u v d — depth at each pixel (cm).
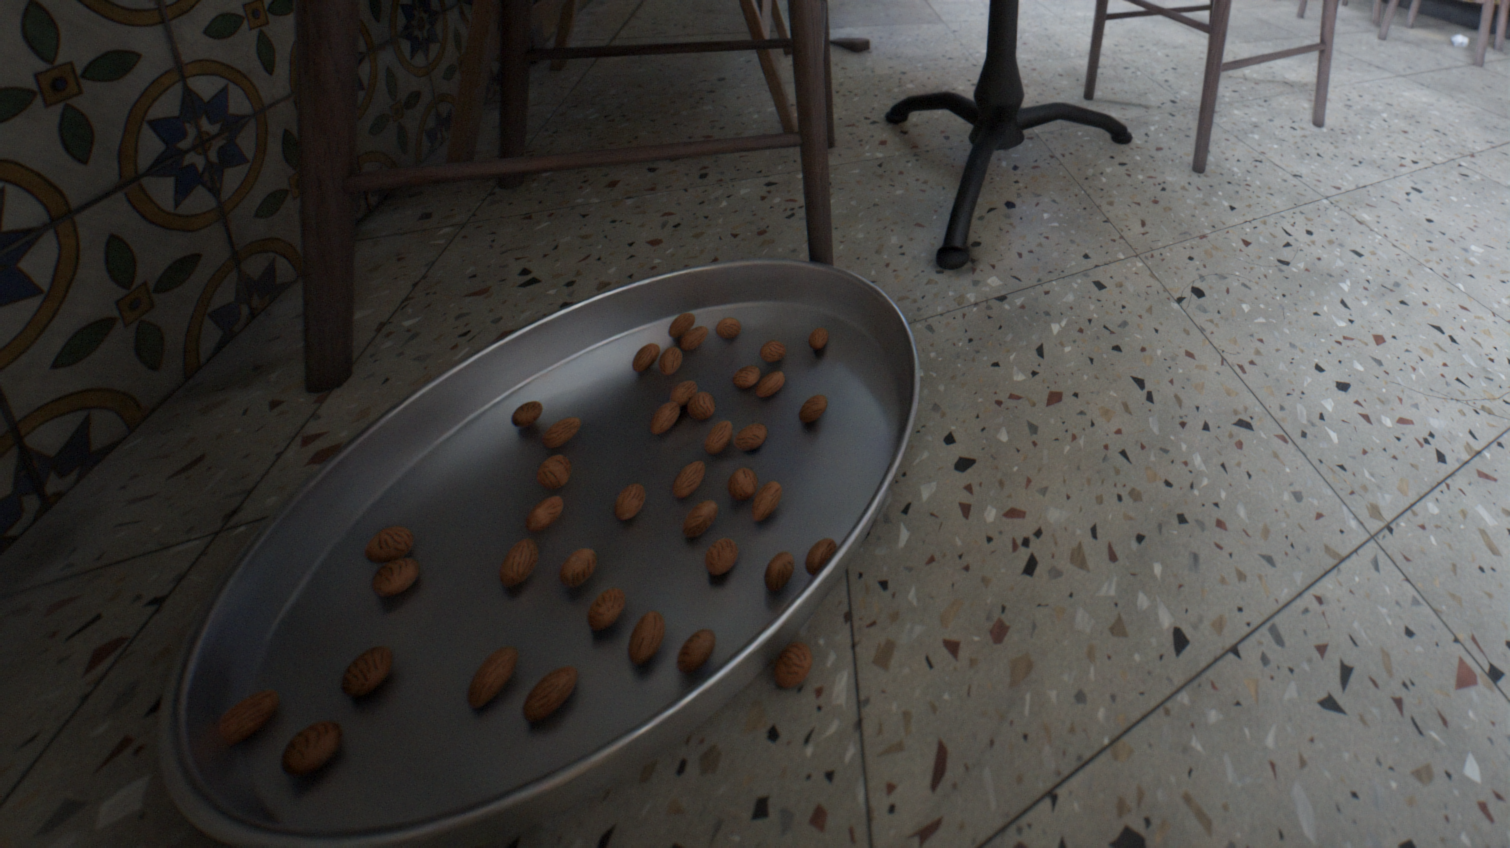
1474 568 48.6
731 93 119.9
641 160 59.8
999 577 44.7
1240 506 51.5
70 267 44.5
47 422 42.8
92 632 37.0
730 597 41.8
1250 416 60.2
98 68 46.7
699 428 53.1
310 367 52.2
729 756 34.8
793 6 62.1
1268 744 37.5
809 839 32.2
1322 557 48.3
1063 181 100.3
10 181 41.2
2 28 41.1
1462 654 43.0
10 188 41.2
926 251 79.5
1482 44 195.2
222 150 56.6
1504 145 134.6
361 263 67.6
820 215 68.2
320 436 49.4
